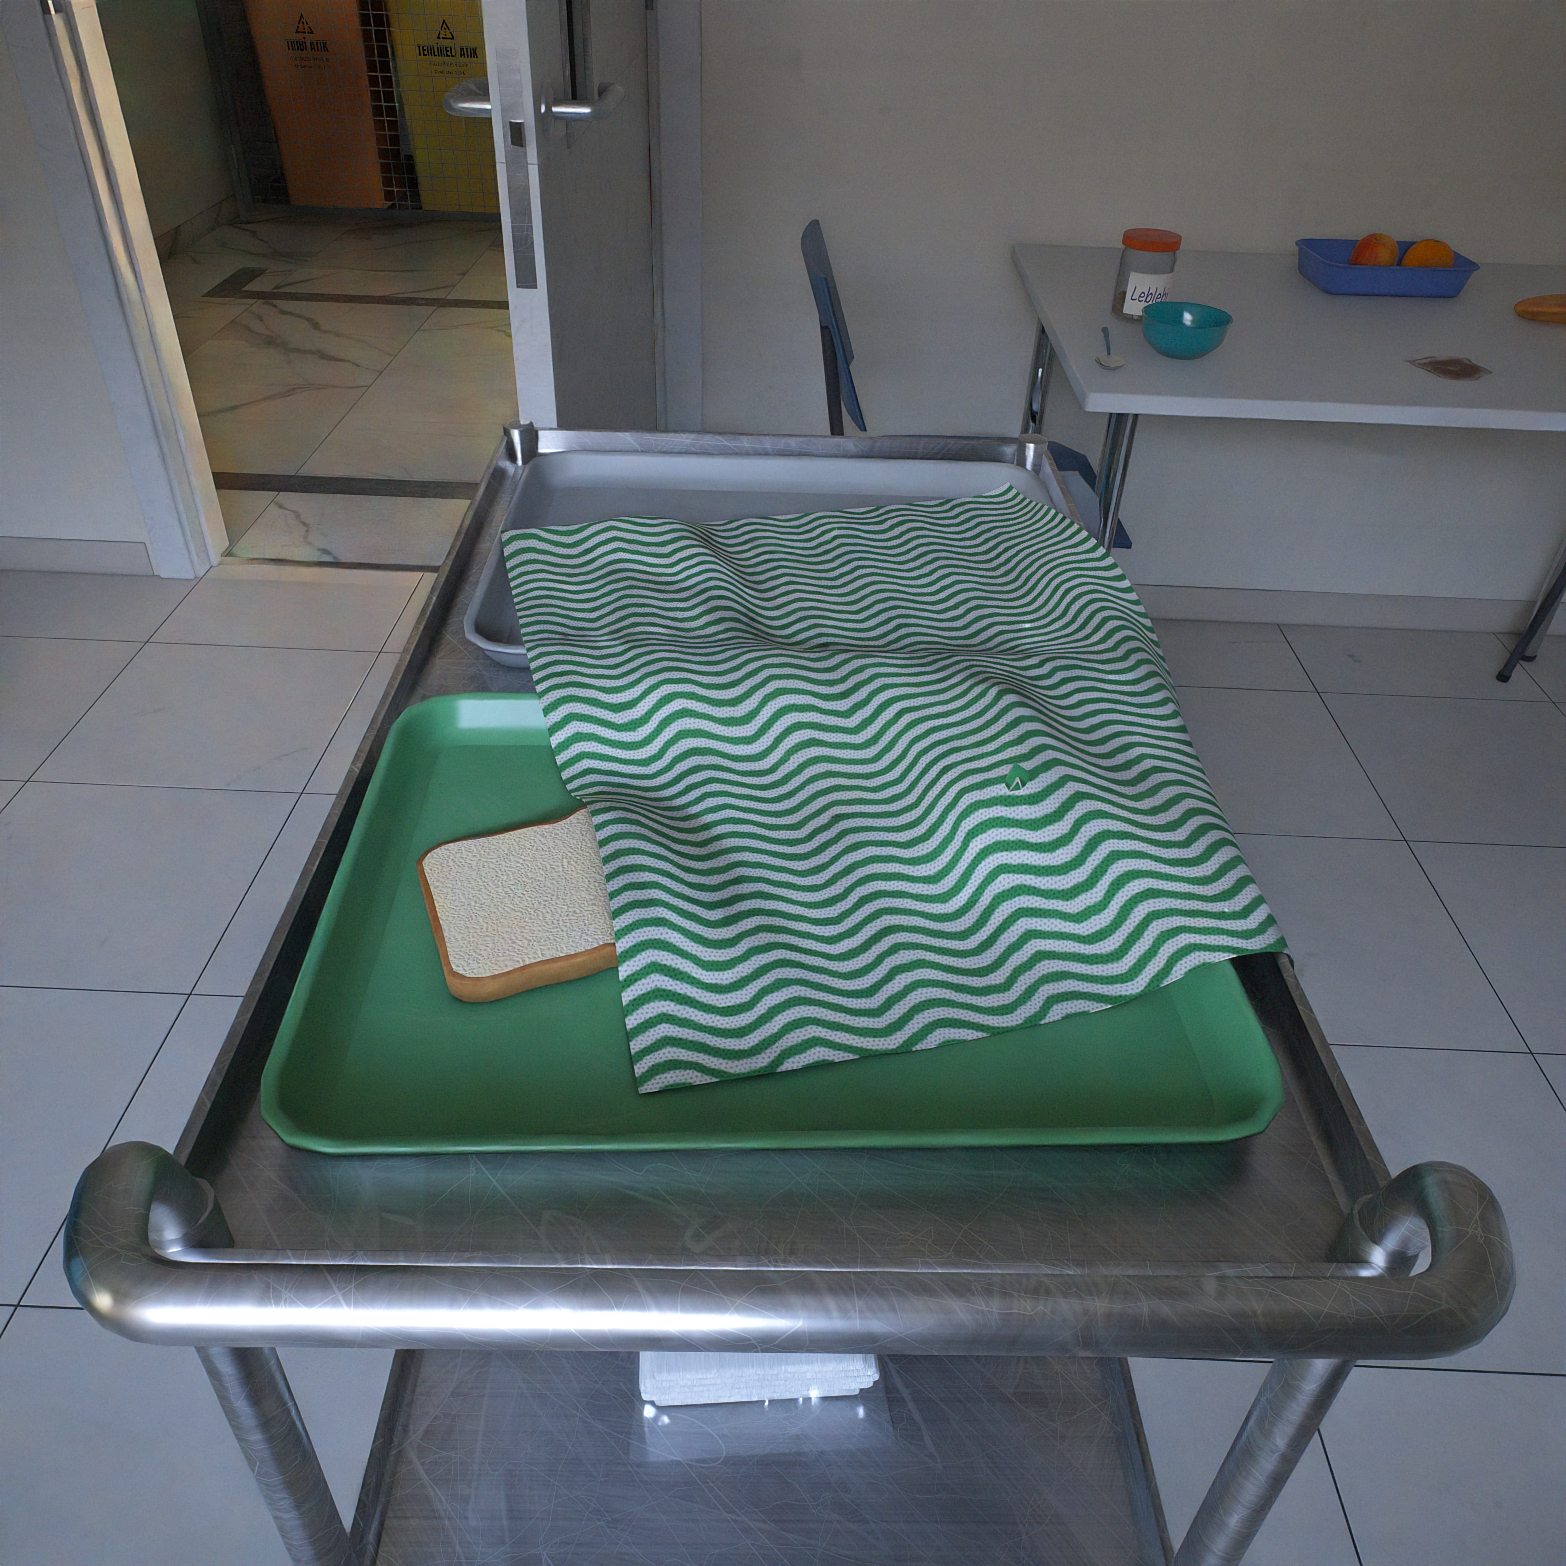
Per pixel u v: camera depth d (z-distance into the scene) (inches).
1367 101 80.57
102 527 101.06
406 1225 18.00
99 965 67.79
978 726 25.88
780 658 28.79
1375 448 94.13
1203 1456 48.67
